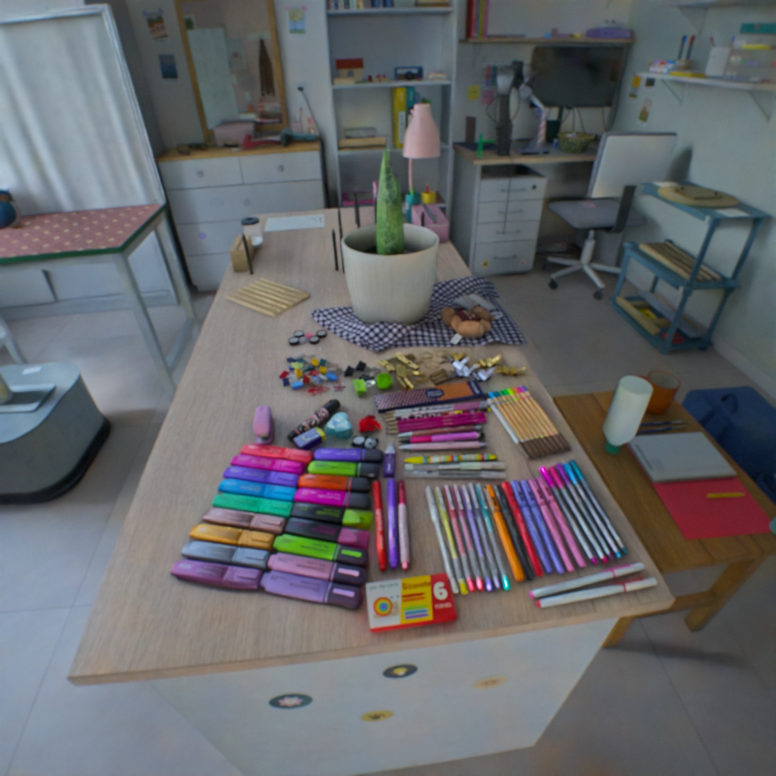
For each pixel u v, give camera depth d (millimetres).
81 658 469
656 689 1065
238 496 627
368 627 493
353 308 1038
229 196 2542
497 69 2684
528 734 909
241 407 801
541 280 2912
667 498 976
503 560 547
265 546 564
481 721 805
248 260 1234
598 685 1080
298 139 2580
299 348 950
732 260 2076
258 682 580
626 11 2560
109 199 1869
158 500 640
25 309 2648
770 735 970
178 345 1983
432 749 887
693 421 1172
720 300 2079
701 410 1321
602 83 2637
